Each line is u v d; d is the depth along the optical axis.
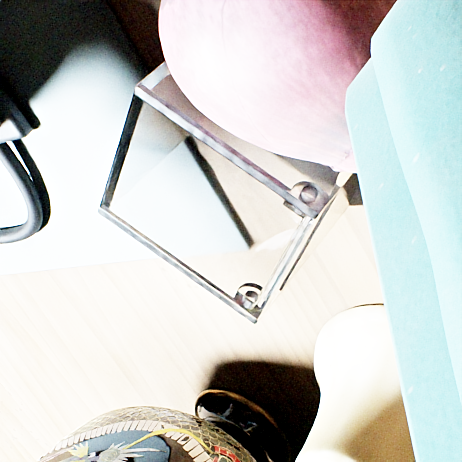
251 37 0.250
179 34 0.261
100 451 0.433
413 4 0.058
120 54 0.380
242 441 0.473
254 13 0.248
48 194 0.455
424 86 0.052
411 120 0.052
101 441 0.439
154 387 0.516
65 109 0.414
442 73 0.051
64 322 0.520
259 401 0.479
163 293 0.464
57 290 0.505
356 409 0.386
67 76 0.402
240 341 0.458
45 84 0.411
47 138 0.431
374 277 0.391
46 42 0.396
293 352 0.444
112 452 0.430
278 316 0.434
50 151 0.436
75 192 0.445
